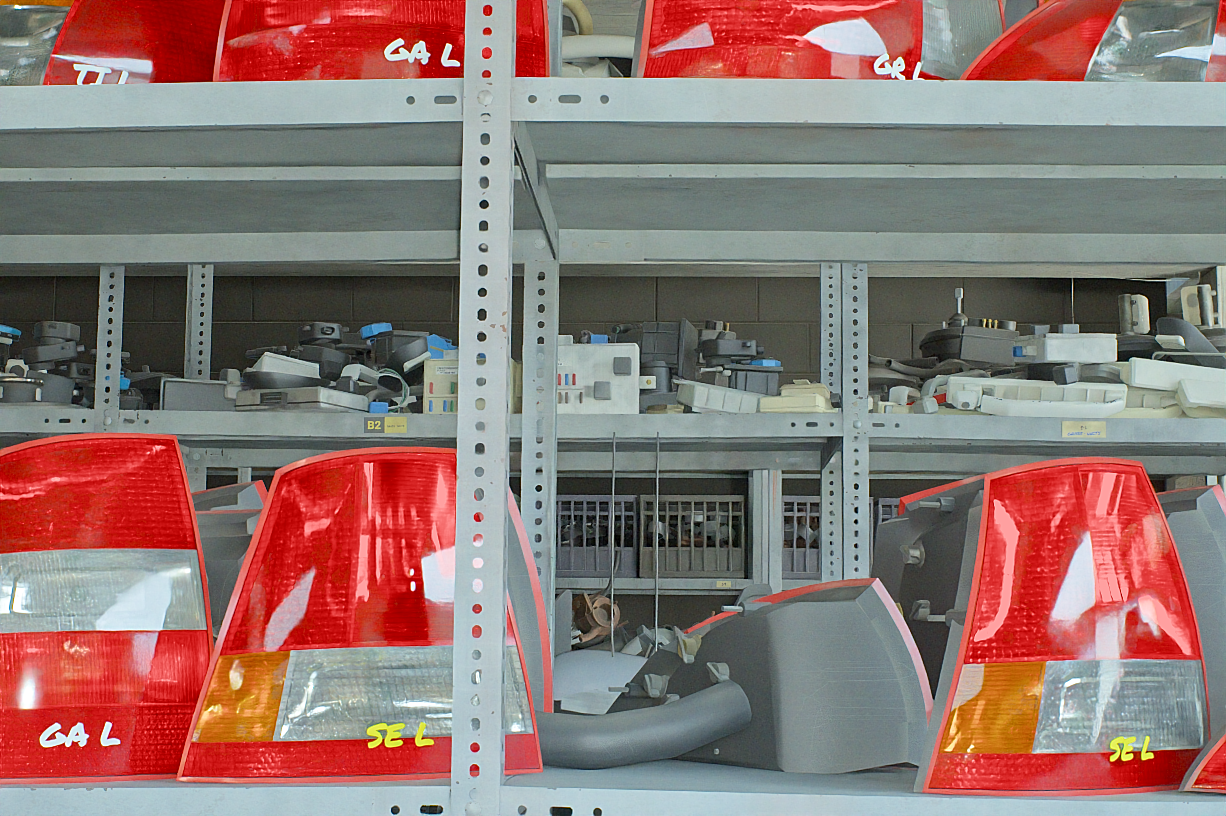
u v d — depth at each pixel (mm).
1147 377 3258
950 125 1711
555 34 2365
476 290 1698
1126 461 1807
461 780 1649
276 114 1728
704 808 1644
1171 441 3209
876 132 1879
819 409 3218
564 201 2189
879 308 7864
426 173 2007
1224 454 3758
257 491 2117
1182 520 2041
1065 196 2125
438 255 2335
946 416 3228
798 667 1977
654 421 3244
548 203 2167
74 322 7981
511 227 1734
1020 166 1985
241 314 7958
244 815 1657
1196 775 1702
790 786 1741
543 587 2287
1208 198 2126
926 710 1989
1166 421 3213
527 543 2084
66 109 1736
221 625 1933
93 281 7997
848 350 3242
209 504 2150
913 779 1885
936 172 1988
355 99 1727
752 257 2320
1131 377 3249
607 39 3328
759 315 7878
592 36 3320
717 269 7325
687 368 3740
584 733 1899
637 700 2165
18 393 3426
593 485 7823
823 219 2257
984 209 2192
